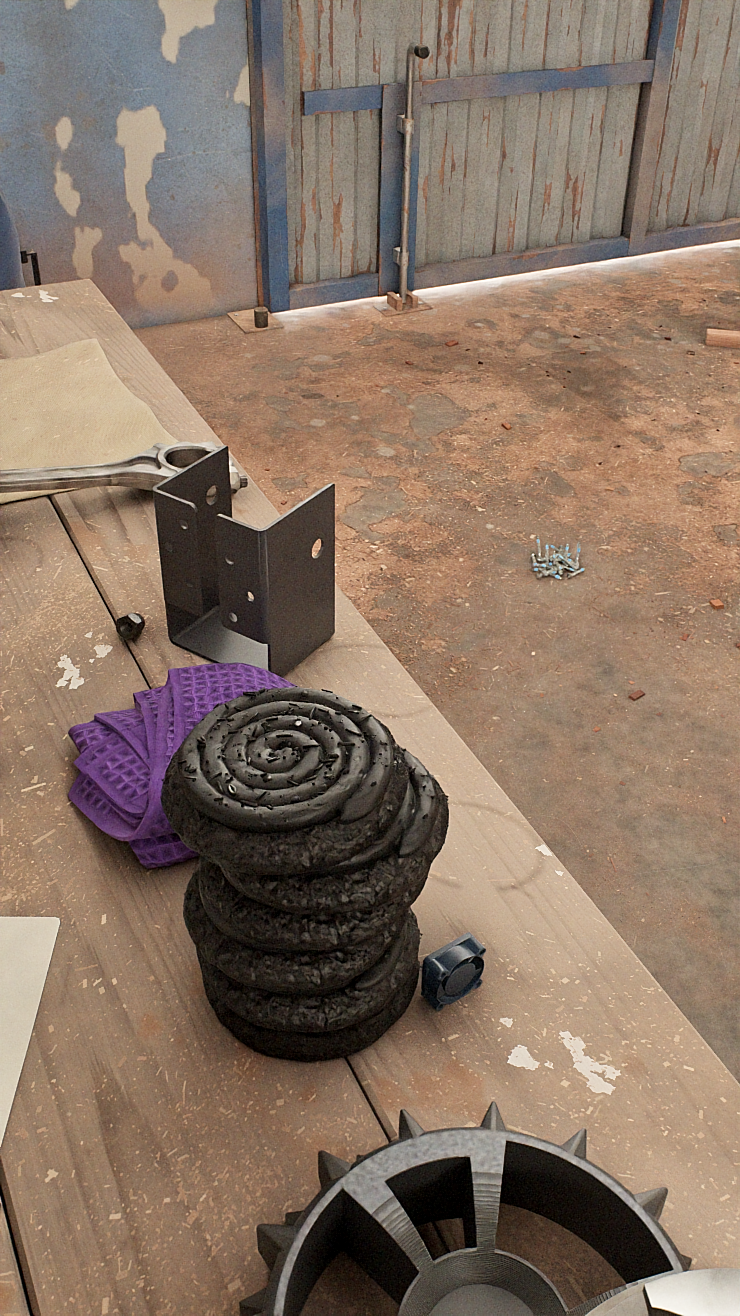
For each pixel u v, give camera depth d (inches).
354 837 21.32
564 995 25.98
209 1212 22.07
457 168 143.69
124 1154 22.93
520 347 138.15
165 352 135.37
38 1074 24.26
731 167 160.49
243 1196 22.32
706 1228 21.98
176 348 136.29
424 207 144.65
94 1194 22.30
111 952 26.69
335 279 144.79
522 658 91.83
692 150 156.74
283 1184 22.51
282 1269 19.25
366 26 130.47
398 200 140.95
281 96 128.78
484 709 86.98
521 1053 24.82
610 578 100.73
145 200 132.81
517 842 29.53
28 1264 21.27
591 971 26.49
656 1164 22.94
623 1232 20.64
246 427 121.25
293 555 32.49
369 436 120.17
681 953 69.87
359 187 140.25
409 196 139.14
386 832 22.17
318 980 23.13
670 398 128.22
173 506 32.29
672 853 76.10
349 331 140.96
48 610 36.91
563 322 144.21
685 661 91.89
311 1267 20.54
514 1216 22.09
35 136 124.50
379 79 133.82
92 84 124.09
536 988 26.11
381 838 22.07
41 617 36.62
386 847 22.07
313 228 140.11
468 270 150.36
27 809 30.15
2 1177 22.60
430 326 142.56
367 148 138.07
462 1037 25.10
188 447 43.43
